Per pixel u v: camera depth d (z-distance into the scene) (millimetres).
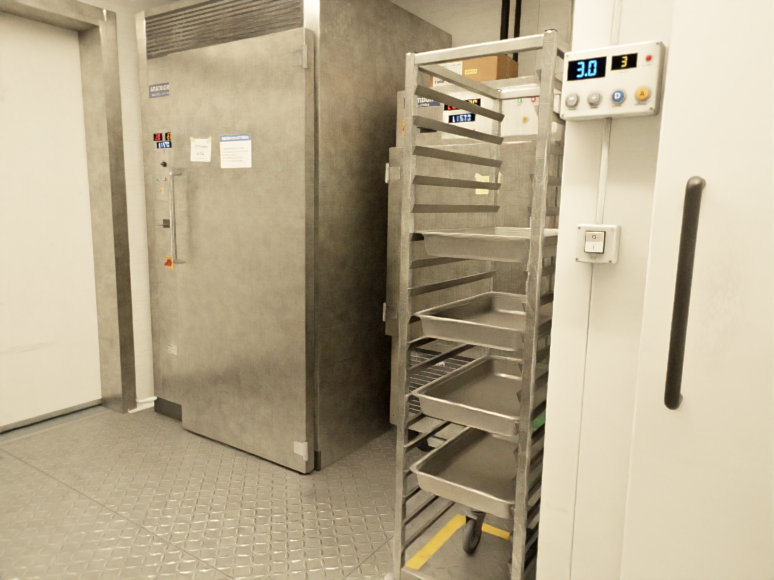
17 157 2991
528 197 2321
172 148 2920
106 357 3406
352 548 2115
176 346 3224
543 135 1270
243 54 2557
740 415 1030
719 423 1050
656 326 1090
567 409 1293
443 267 2583
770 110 955
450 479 1690
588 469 1281
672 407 1038
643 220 1157
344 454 2866
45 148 3096
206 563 2017
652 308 1090
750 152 976
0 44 2882
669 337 1080
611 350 1222
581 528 1307
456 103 1623
